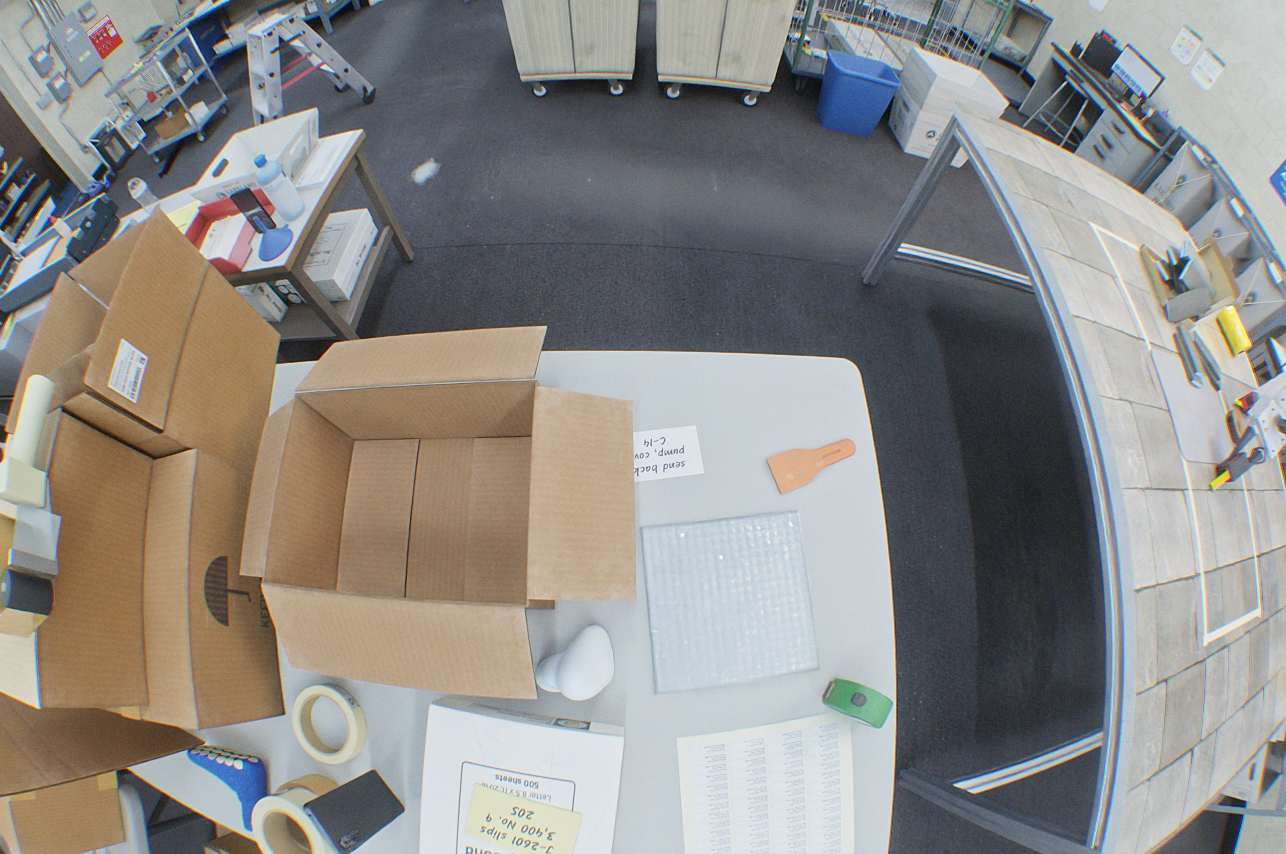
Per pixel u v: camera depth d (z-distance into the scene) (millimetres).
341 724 470
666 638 524
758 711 491
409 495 572
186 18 2013
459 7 2747
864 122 1923
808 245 1692
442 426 567
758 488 588
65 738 236
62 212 2326
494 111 2034
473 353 502
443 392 480
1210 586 434
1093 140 1731
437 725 436
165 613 350
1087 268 684
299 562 457
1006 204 789
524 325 1542
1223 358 638
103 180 2373
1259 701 309
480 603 393
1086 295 653
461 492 578
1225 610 411
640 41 2351
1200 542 467
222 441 500
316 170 1018
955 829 945
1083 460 1383
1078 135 2302
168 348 400
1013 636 1165
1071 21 1839
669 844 431
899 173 1914
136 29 1934
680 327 1541
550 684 466
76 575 258
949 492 1344
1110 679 459
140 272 343
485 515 565
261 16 2577
